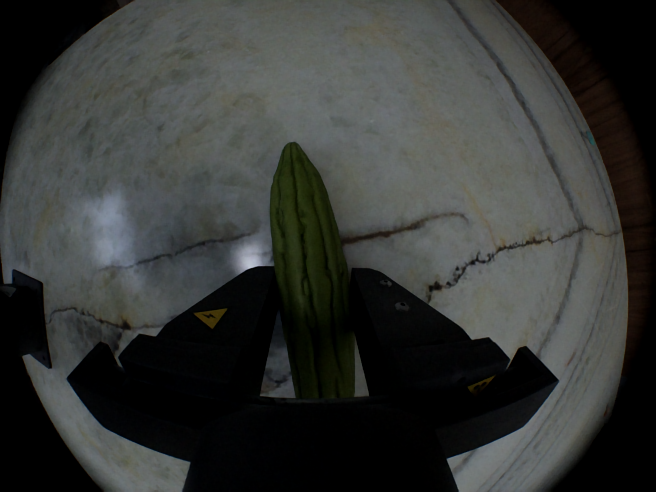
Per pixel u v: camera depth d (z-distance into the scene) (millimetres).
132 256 134
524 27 322
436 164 160
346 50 164
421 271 152
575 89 302
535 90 192
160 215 139
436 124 164
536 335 159
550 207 173
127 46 146
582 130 203
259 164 148
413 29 176
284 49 158
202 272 139
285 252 114
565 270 169
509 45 198
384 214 153
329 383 105
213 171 145
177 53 150
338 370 106
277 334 140
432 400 52
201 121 147
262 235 144
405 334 76
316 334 106
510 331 156
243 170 147
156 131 143
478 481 141
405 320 84
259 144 149
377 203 153
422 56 172
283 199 116
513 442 148
